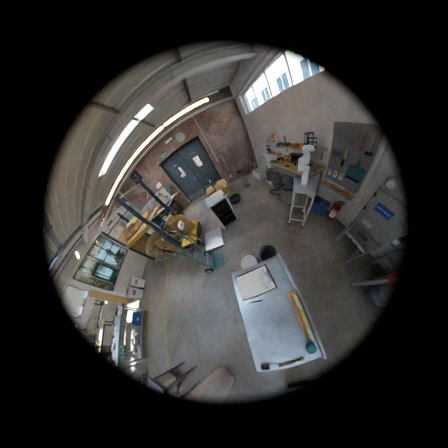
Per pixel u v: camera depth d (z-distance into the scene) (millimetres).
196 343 821
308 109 517
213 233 2346
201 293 1520
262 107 1186
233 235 2130
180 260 2364
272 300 487
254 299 547
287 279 533
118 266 3553
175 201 4113
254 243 1766
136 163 2317
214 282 1586
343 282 571
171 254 2532
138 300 1943
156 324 1219
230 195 3244
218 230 2334
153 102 764
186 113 1717
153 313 1464
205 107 1674
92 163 689
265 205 2254
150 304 1695
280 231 1649
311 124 673
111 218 2266
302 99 453
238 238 2016
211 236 2310
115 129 597
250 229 2020
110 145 737
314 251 1099
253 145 2866
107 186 2053
